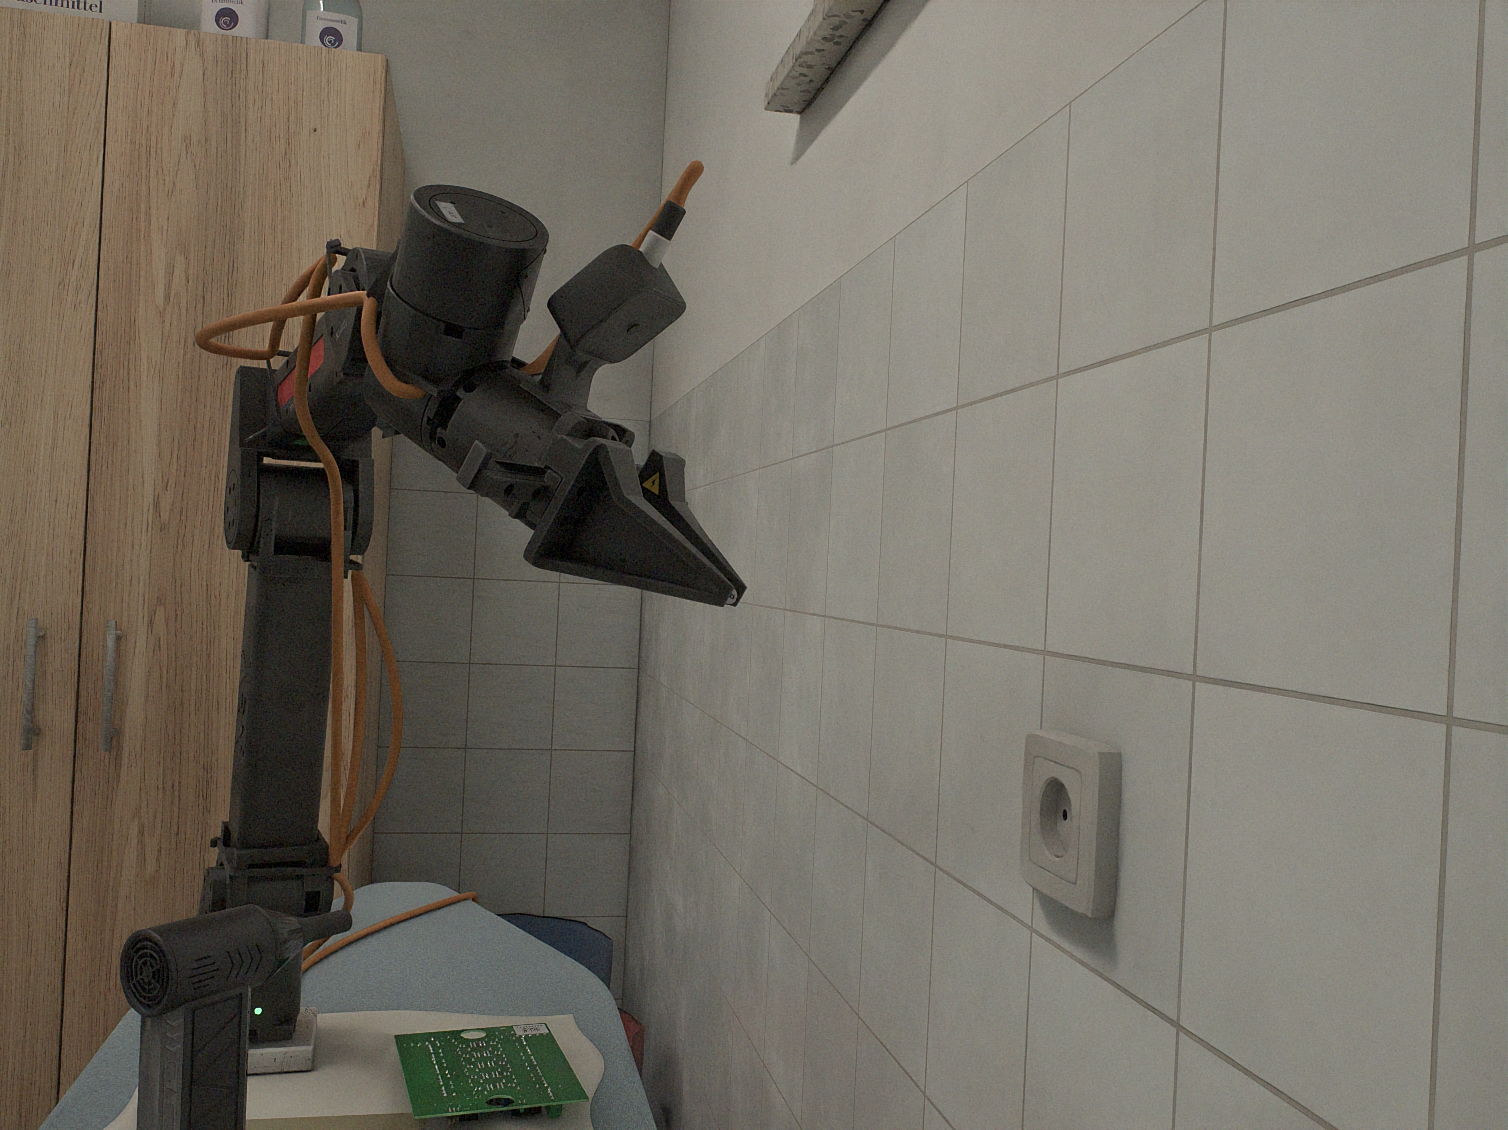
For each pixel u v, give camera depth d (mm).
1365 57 470
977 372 822
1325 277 486
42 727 1697
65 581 1701
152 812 1726
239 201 1743
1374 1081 440
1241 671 527
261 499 829
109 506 1712
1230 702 534
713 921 1576
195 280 1732
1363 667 456
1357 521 462
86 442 1705
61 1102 832
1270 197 523
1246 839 518
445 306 570
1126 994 605
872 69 1082
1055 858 654
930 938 857
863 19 1087
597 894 2355
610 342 581
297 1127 806
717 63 1839
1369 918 447
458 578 2298
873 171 1066
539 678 2329
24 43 1686
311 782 881
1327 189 488
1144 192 624
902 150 993
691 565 550
